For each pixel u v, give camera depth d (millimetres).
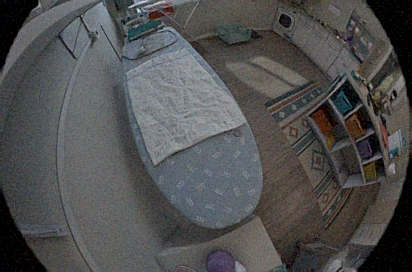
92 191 232
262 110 1438
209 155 362
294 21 1596
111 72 675
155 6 979
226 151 364
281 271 206
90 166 270
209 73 481
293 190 1069
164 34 648
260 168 340
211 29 1969
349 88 696
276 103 1466
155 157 362
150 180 658
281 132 1323
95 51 476
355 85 493
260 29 2269
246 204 304
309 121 1311
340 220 752
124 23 567
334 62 1304
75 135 248
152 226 408
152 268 223
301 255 621
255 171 337
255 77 1643
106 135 425
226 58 1815
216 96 434
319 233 779
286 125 1347
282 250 802
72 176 187
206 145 373
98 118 404
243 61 1782
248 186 323
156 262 262
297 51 1984
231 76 1656
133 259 197
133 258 200
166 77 483
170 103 431
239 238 295
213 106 420
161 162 359
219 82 461
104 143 392
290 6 1363
